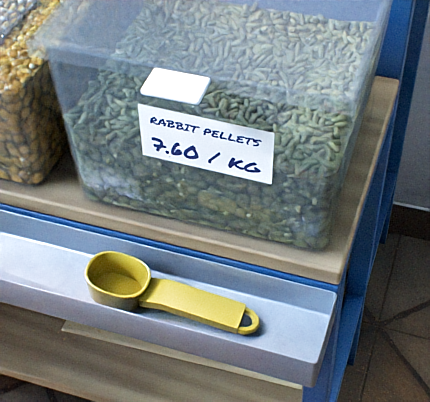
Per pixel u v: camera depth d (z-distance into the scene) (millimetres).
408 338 1224
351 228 679
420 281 1300
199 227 683
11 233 757
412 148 1246
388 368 1188
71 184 723
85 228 716
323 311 684
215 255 686
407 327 1238
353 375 1180
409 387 1165
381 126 771
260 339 669
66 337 1018
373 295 1282
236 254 673
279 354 622
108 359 994
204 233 678
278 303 695
